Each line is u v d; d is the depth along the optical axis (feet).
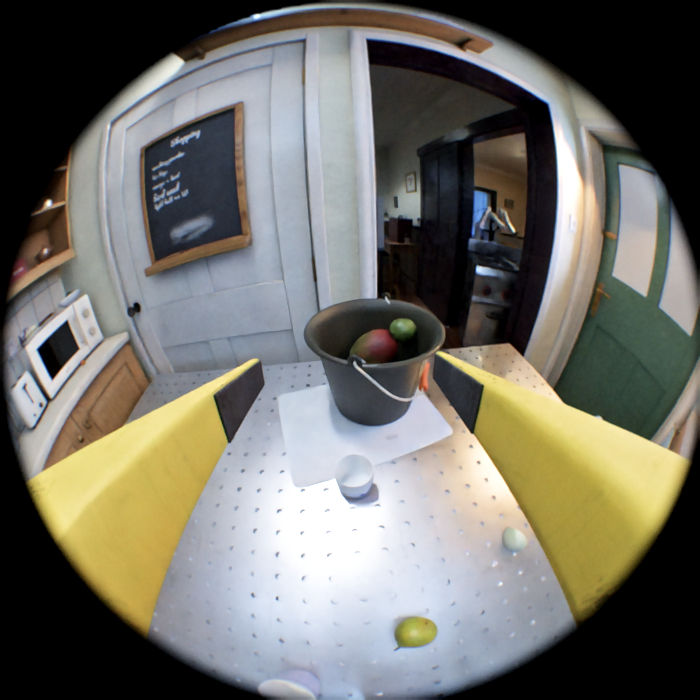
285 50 0.729
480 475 1.433
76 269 1.543
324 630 0.600
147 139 1.024
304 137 1.642
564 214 2.115
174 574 0.693
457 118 3.879
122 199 1.383
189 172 1.535
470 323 5.700
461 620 0.560
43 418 0.716
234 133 1.402
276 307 2.720
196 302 2.492
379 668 0.333
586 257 2.410
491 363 2.536
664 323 1.058
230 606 0.636
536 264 2.980
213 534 1.069
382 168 11.330
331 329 2.052
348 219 2.229
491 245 5.843
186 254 1.932
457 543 1.040
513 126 2.321
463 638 0.432
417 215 9.076
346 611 0.725
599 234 2.105
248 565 0.932
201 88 0.834
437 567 0.927
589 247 2.281
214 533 1.078
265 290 2.577
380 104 4.783
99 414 1.640
